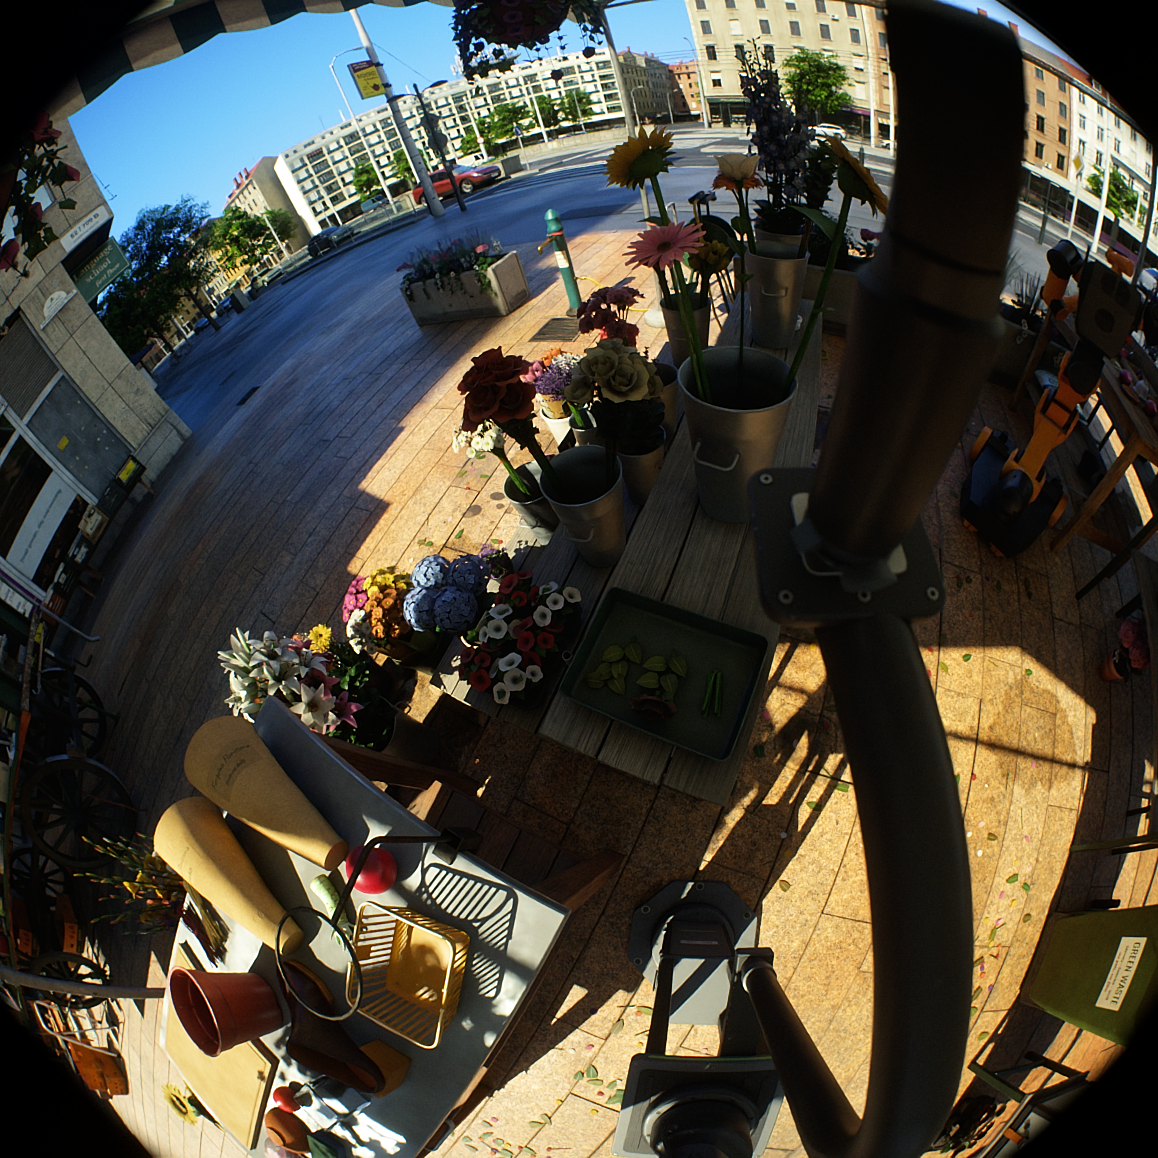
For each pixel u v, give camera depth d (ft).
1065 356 2.268
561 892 1.854
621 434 2.191
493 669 2.756
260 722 2.091
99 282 8.337
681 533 2.425
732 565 2.245
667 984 1.659
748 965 1.023
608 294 3.152
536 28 1.491
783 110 1.870
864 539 0.317
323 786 1.804
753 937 2.903
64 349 7.262
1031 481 3.410
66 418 8.977
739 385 1.971
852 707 0.333
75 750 3.684
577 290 9.173
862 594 0.352
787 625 0.375
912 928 0.201
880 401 0.218
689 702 1.919
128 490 11.638
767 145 2.053
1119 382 2.096
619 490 2.752
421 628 3.189
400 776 3.163
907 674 0.305
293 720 2.051
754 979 0.898
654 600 2.082
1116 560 2.542
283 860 1.610
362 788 1.765
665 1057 0.886
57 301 5.661
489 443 3.527
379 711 3.968
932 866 0.218
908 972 0.181
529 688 2.804
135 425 12.624
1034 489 3.442
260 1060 0.839
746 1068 0.766
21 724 2.476
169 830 1.302
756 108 1.816
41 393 7.057
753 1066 0.765
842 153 0.729
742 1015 0.949
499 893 1.419
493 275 9.564
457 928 1.356
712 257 3.128
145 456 13.668
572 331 9.261
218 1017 0.728
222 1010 0.783
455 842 1.546
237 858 1.454
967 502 4.251
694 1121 0.562
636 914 3.287
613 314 2.979
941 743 0.270
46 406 7.613
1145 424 1.715
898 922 0.215
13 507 10.065
